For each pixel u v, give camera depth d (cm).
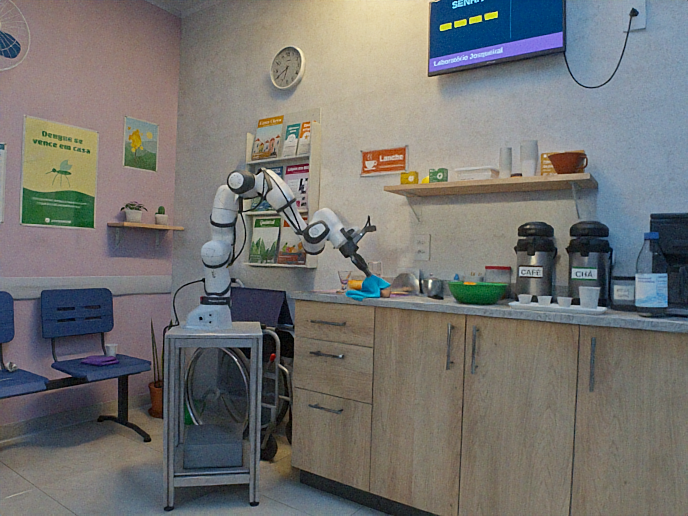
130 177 316.3
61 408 281.8
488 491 167.9
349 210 259.5
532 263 183.7
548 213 202.5
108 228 304.6
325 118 269.5
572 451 152.7
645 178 182.2
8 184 255.6
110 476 221.6
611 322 144.6
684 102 174.8
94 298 290.2
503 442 165.3
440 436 178.5
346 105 261.6
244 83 306.3
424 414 182.3
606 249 173.3
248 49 304.9
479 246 219.2
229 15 315.8
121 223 294.2
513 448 163.3
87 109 290.6
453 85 227.1
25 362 264.8
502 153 195.3
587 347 151.0
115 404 309.9
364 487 196.7
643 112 182.6
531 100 206.8
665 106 178.4
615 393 146.1
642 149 182.8
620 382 145.4
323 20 271.3
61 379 251.2
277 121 286.8
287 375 243.9
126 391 280.3
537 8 199.5
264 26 297.4
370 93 253.1
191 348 331.7
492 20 210.5
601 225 173.1
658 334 139.9
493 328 168.1
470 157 222.1
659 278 142.6
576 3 196.4
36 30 263.8
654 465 139.5
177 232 342.1
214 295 210.4
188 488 214.0
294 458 217.9
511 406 164.1
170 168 341.7
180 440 227.8
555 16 195.5
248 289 272.8
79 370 247.6
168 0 325.3
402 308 185.0
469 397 172.5
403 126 241.9
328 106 268.4
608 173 189.6
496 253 214.8
